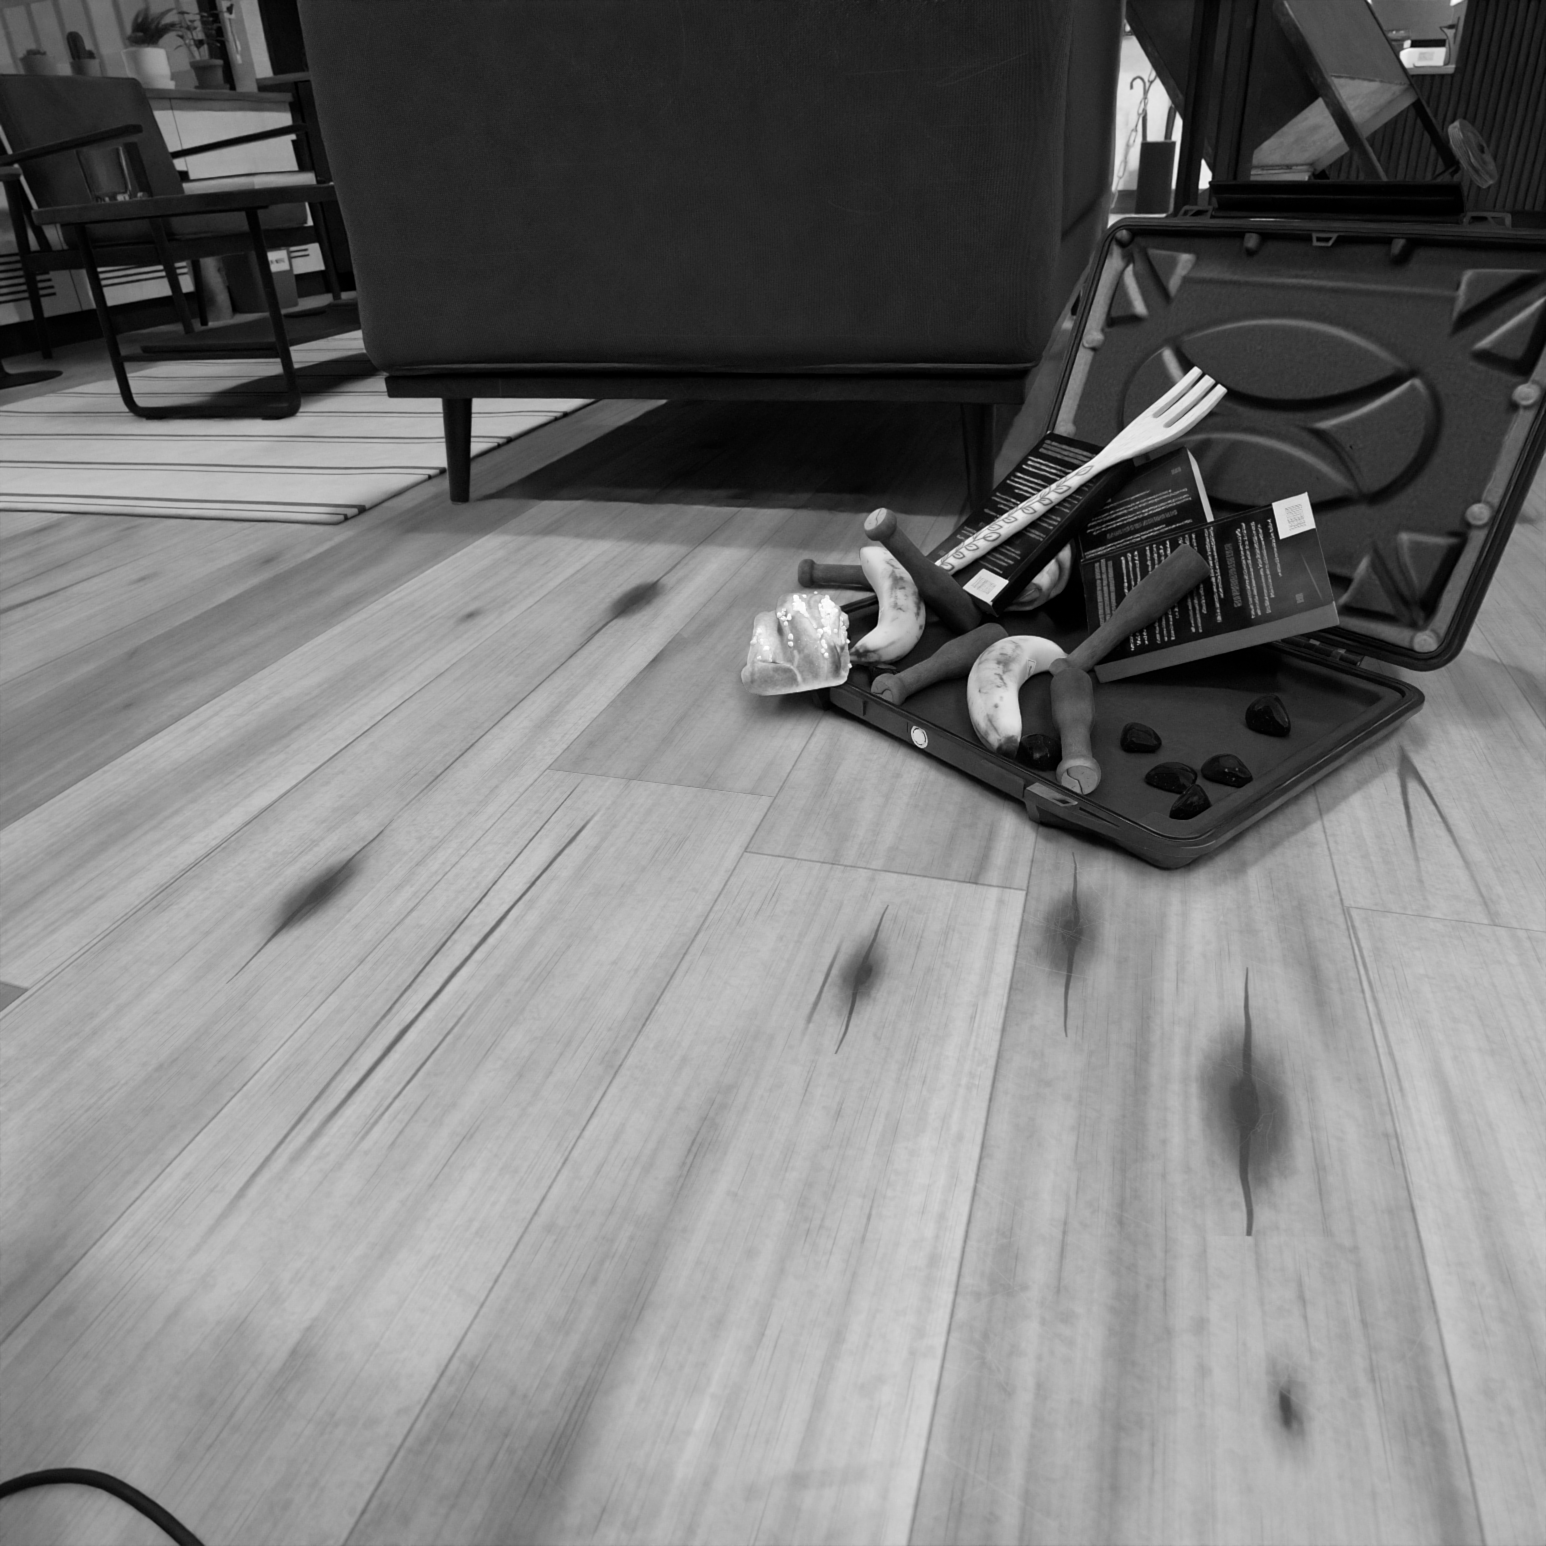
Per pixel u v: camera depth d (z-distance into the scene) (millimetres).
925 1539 330
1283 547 783
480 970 584
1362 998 531
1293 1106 474
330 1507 344
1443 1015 518
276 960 598
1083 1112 478
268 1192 458
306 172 1959
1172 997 540
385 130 1137
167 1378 385
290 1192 458
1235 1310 391
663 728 825
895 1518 335
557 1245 430
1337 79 2667
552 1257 426
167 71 3669
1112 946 577
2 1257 432
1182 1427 355
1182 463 892
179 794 770
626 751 795
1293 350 847
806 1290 408
